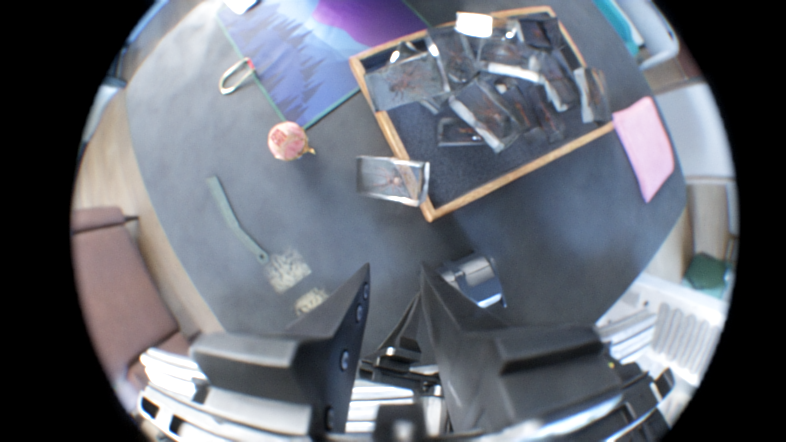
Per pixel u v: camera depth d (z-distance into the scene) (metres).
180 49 0.254
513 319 0.329
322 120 0.288
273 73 0.275
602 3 0.374
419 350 0.196
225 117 0.277
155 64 0.250
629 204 0.330
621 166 0.323
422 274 0.116
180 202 0.282
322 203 0.298
